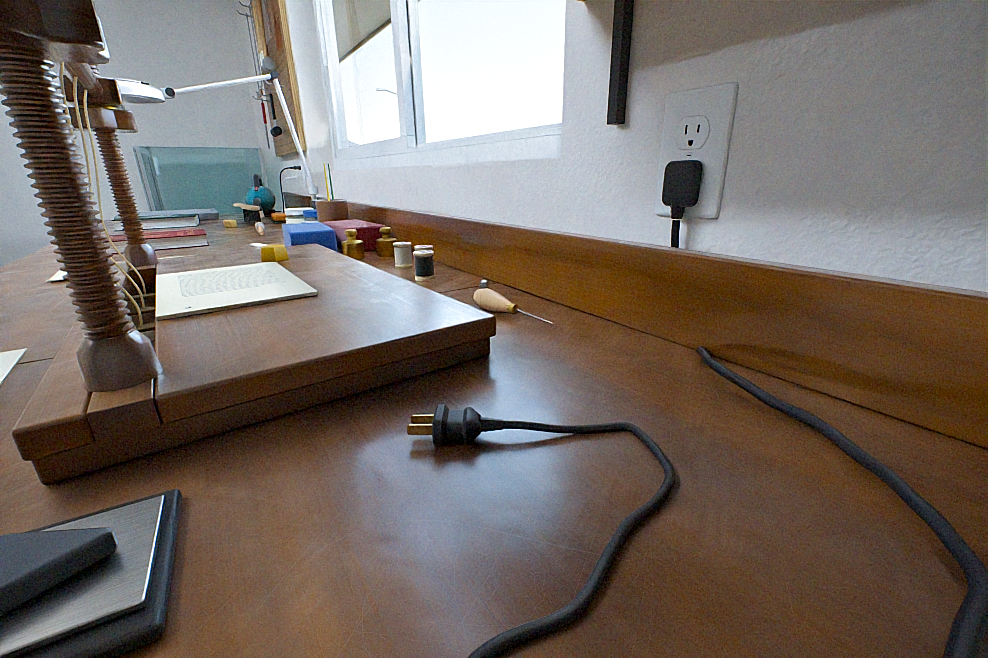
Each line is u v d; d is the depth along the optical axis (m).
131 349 0.268
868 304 0.298
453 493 0.236
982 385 0.260
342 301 0.445
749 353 0.373
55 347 0.453
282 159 2.244
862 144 0.313
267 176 2.806
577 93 0.524
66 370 0.295
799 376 0.344
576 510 0.223
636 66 0.451
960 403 0.269
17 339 0.478
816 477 0.244
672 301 0.427
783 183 0.360
